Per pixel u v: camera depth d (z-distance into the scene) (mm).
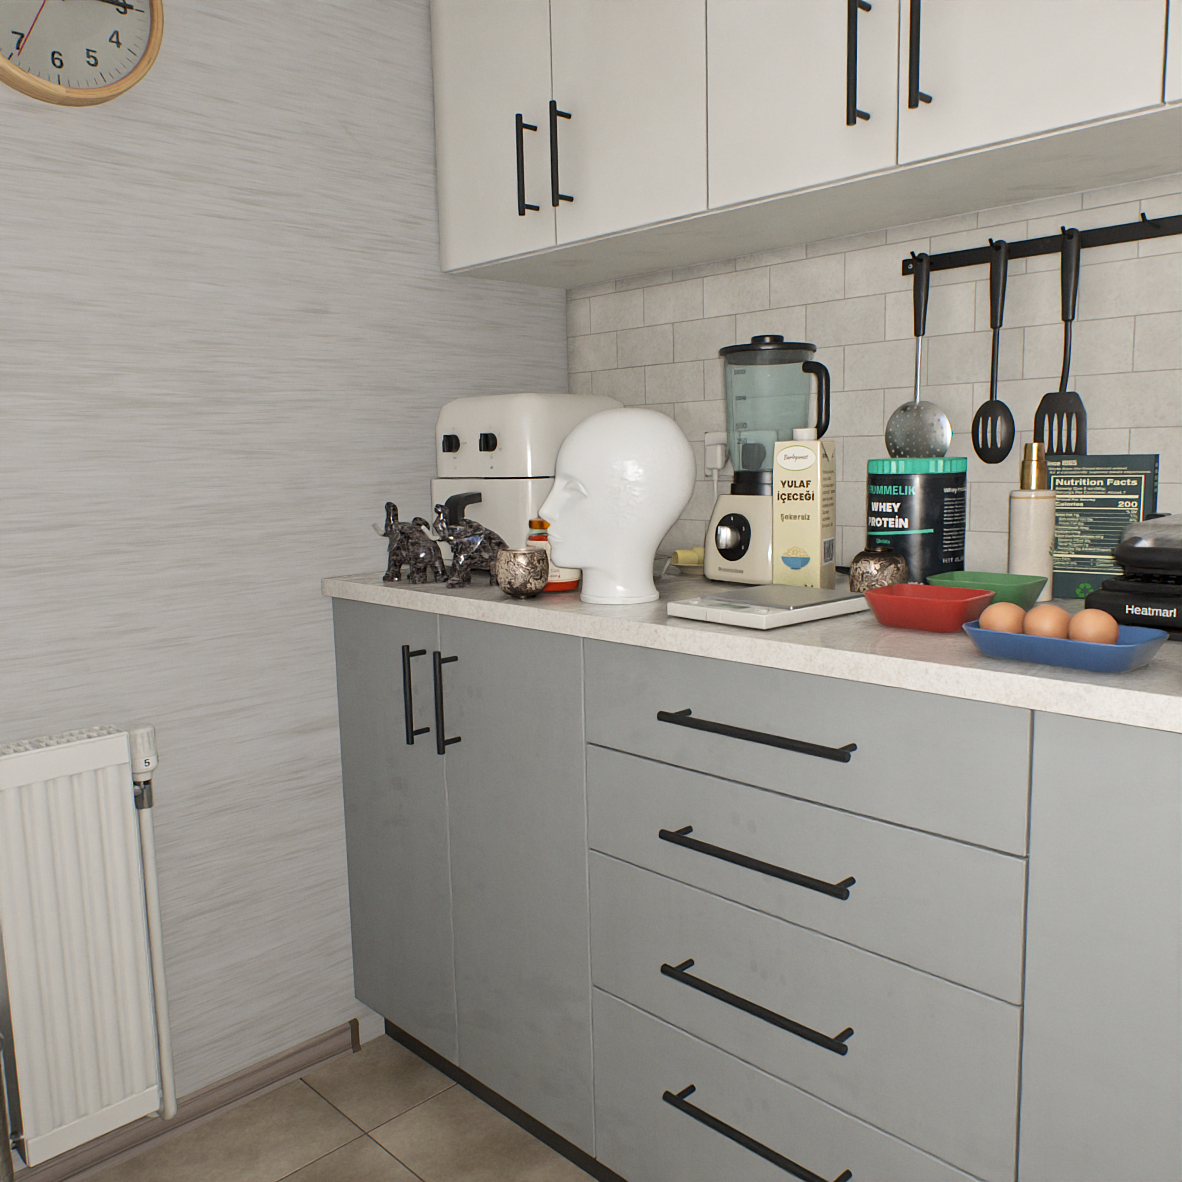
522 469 1711
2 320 1454
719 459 1896
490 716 1550
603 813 1394
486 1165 1632
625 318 2065
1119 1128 942
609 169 1619
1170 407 1380
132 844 1541
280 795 1814
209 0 1618
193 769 1700
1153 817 891
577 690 1404
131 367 1581
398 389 1915
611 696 1358
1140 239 1381
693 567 1736
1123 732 901
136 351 1584
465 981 1677
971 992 1033
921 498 1422
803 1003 1186
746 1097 1265
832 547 1464
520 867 1539
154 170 1581
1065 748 939
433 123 1922
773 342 1530
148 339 1595
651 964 1360
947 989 1052
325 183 1780
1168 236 1360
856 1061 1142
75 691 1562
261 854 1798
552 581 1555
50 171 1482
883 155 1289
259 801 1787
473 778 1599
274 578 1773
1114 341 1421
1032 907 978
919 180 1348
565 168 1687
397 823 1772
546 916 1507
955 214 1569
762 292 1825
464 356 2013
